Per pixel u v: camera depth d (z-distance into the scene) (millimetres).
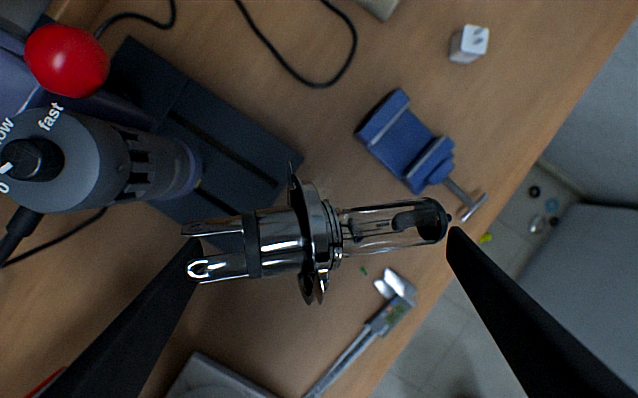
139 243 435
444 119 448
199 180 287
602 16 452
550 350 63
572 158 1187
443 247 462
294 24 427
